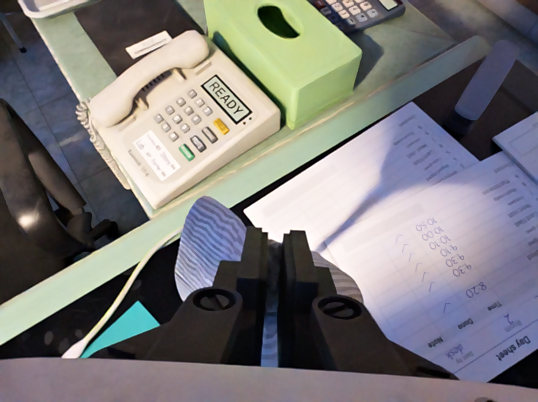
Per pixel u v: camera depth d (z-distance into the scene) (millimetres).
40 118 1464
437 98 567
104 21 635
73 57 622
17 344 412
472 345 411
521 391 52
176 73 537
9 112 778
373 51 635
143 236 475
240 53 567
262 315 91
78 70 609
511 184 498
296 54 515
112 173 1362
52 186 871
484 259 453
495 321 422
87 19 637
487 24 1722
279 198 487
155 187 491
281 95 528
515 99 568
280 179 504
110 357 67
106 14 643
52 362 50
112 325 419
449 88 576
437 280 441
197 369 51
